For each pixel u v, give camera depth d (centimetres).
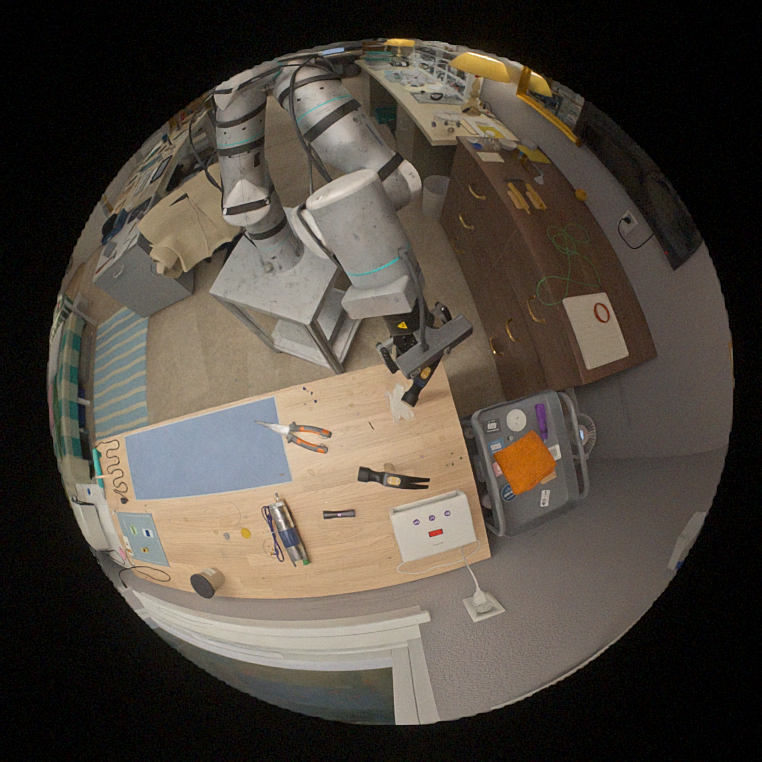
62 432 100.8
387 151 38.0
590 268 90.5
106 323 170.1
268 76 22.2
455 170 123.5
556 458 92.4
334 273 93.6
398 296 37.9
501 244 110.9
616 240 90.6
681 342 69.4
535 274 94.7
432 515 71.5
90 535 55.9
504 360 140.7
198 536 76.2
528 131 107.0
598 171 78.8
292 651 47.9
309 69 23.0
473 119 118.5
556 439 94.8
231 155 39.6
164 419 157.5
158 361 164.8
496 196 99.6
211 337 168.2
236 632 49.3
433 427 84.9
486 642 38.3
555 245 91.4
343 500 80.5
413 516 71.5
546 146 102.0
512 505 90.5
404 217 186.4
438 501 73.3
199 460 81.2
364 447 83.5
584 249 92.2
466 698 21.0
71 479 93.2
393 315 44.9
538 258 90.1
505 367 141.5
